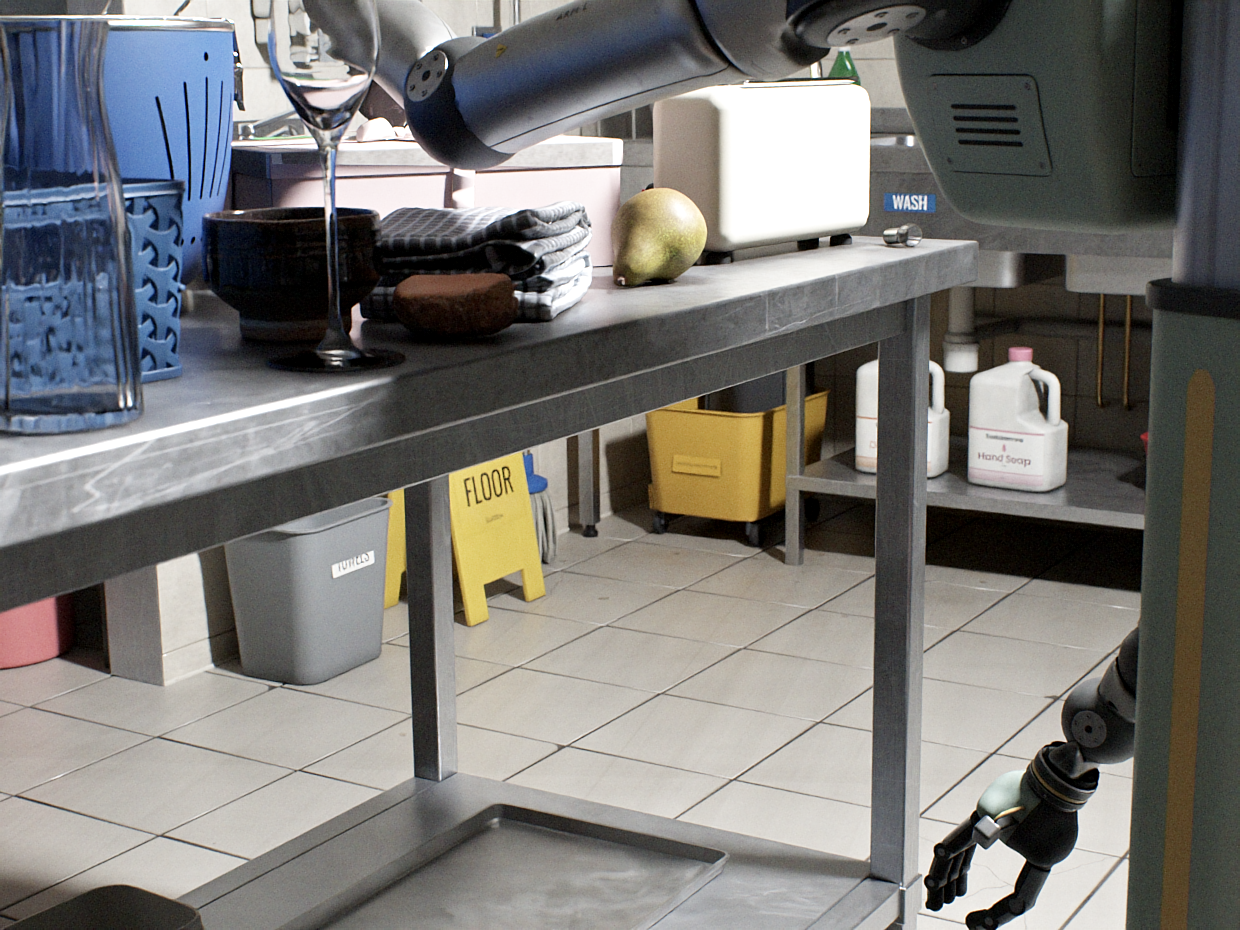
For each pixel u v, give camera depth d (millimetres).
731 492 4305
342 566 3418
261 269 1238
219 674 3484
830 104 1805
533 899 1964
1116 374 4377
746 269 1677
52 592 980
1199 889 1259
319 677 3412
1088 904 2497
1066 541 4362
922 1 1203
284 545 3341
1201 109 1200
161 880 2600
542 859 2063
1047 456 3932
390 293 1363
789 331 1572
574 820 2128
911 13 1216
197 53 1380
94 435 961
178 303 1131
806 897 1968
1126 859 2635
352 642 3481
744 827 2763
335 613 3422
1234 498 1201
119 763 3037
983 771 2969
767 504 4350
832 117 1809
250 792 2918
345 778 2968
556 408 1366
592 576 4114
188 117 1380
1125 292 3733
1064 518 3839
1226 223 1196
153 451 970
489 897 1970
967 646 3598
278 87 3531
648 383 1473
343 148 1585
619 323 1348
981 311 4519
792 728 3169
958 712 3237
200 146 1399
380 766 3017
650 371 1473
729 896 1973
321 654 3405
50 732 3181
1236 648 1216
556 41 1341
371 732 3170
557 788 2920
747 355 1607
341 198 1586
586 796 2887
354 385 1105
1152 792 1280
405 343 1262
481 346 1245
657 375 1483
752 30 1231
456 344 1255
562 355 1285
